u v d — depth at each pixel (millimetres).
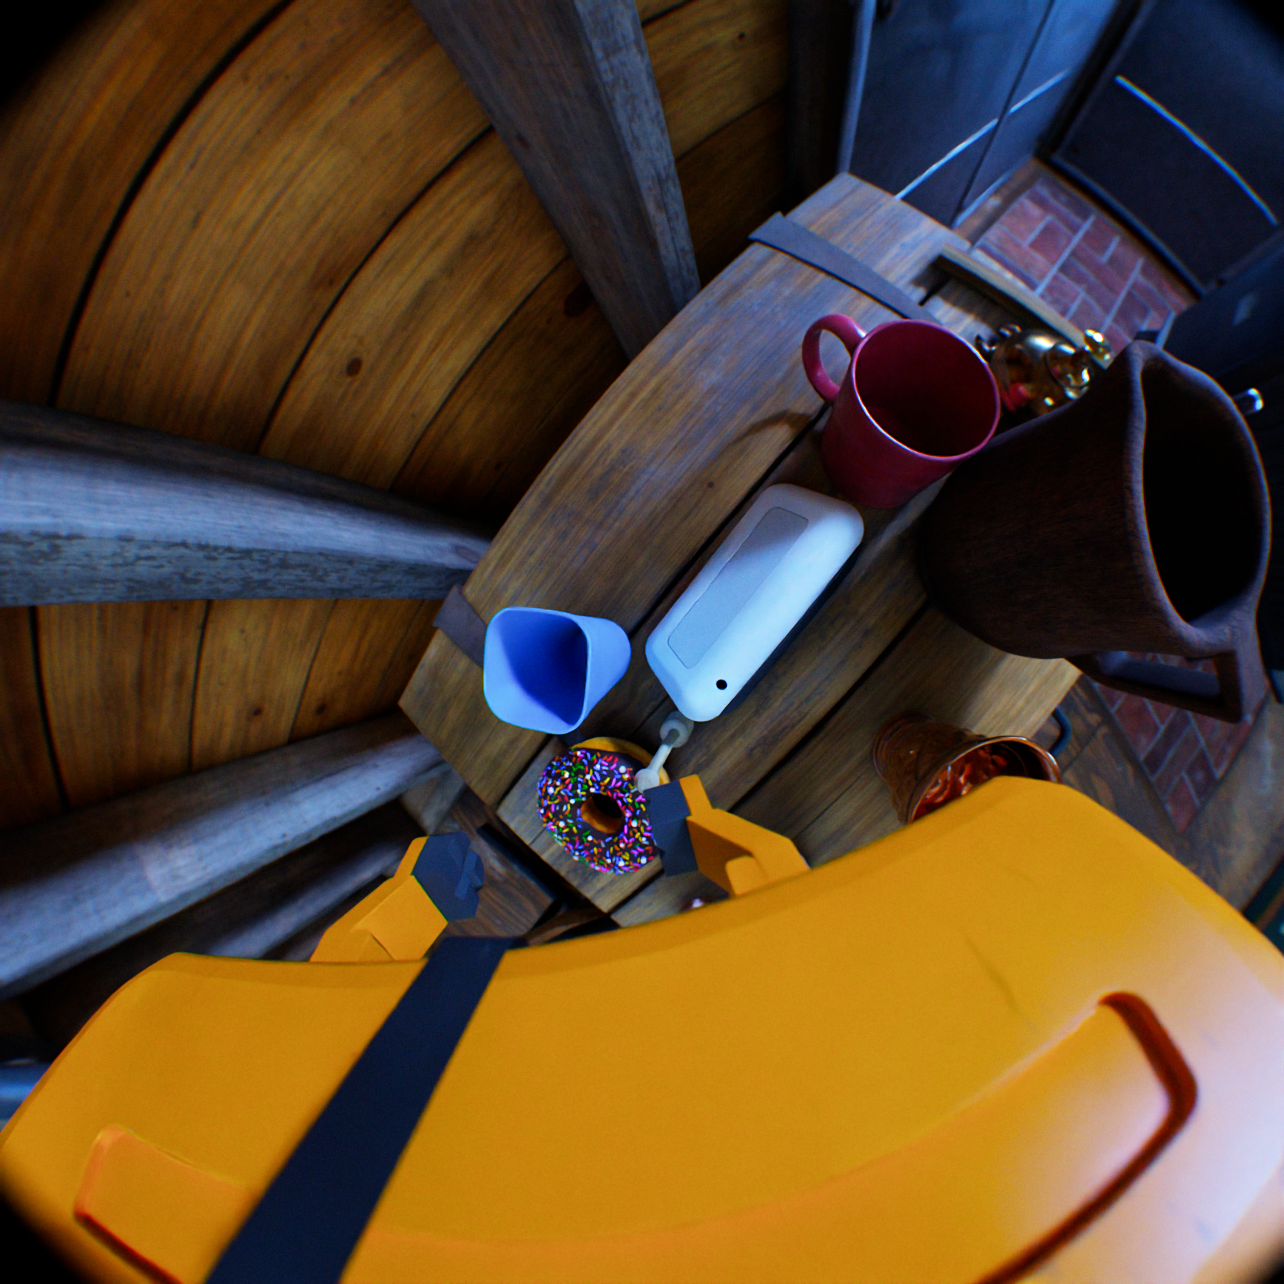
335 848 722
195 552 130
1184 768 574
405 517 353
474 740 328
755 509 231
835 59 164
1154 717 596
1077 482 93
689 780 96
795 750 279
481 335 320
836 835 275
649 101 118
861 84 133
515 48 78
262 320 152
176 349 113
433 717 335
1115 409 73
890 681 258
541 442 532
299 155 86
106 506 83
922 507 241
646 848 253
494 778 328
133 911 157
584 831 269
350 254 167
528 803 323
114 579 92
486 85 109
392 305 226
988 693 243
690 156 276
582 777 259
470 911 81
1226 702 78
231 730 345
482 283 272
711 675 206
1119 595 88
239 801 341
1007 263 554
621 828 264
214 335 130
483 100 123
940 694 251
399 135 117
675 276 273
